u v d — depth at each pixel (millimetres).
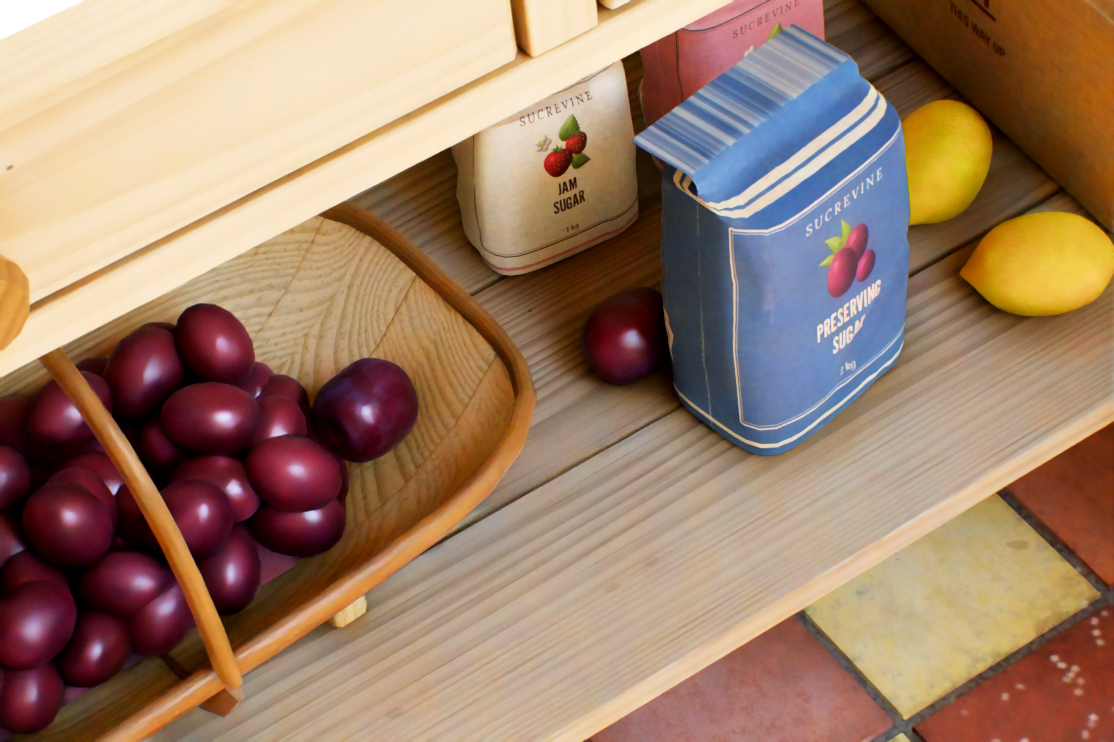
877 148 1323
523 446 1316
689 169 1301
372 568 1261
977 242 1512
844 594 1594
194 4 767
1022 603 1578
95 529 1290
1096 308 1471
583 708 1327
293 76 847
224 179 859
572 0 898
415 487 1369
